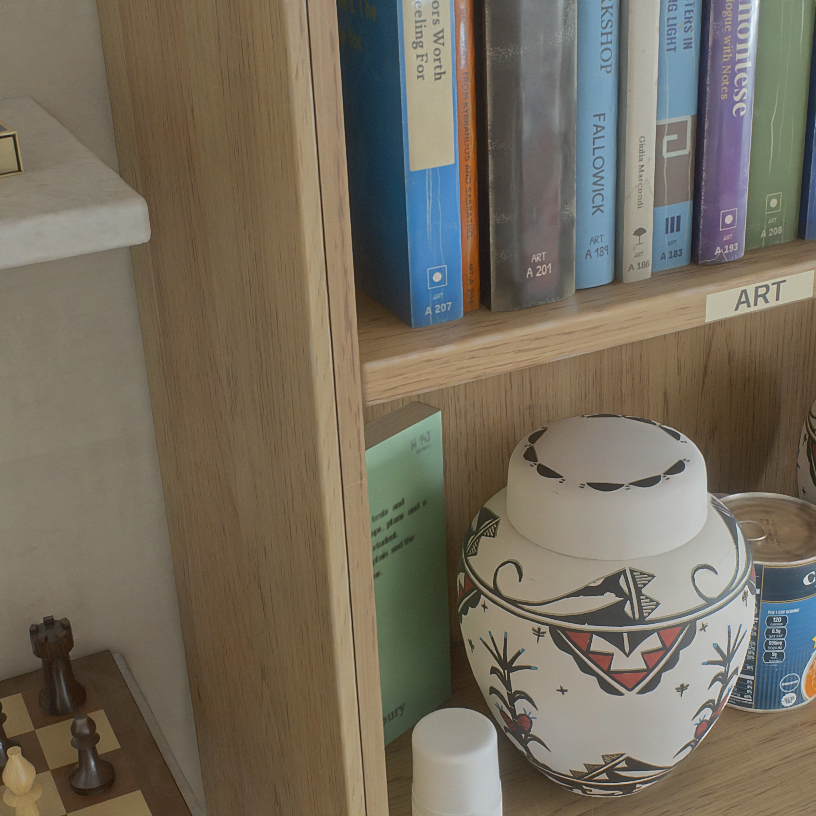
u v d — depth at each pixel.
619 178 0.616
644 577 0.746
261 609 0.701
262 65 0.519
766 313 1.004
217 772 0.898
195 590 0.834
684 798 0.837
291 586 0.642
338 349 0.548
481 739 0.754
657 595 0.742
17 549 0.857
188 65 0.605
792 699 0.904
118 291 0.823
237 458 0.678
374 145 0.588
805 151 0.658
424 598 0.882
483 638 0.786
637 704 0.758
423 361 0.575
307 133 0.508
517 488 0.775
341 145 0.516
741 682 0.900
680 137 0.621
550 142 0.583
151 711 0.856
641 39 0.587
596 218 0.615
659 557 0.754
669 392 0.992
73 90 0.768
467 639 0.810
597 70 0.587
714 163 0.627
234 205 0.590
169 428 0.799
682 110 0.616
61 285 0.807
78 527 0.869
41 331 0.812
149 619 0.917
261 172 0.548
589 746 0.781
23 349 0.811
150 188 0.714
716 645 0.760
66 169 0.619
